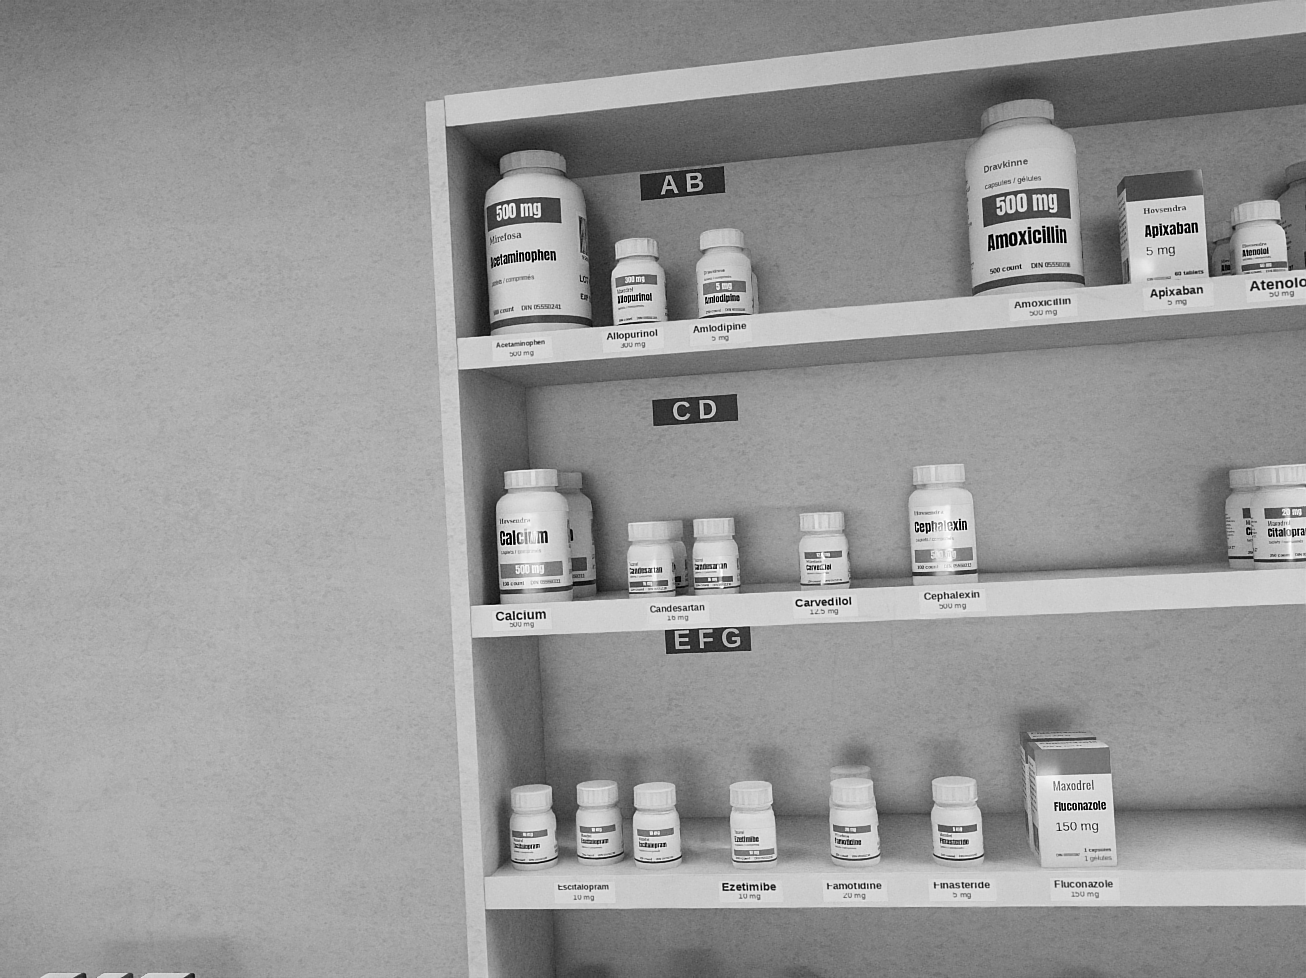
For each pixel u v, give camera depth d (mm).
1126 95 1169
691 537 1315
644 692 1320
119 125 1432
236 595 1398
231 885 1393
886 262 1288
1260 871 1009
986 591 1047
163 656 1411
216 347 1408
